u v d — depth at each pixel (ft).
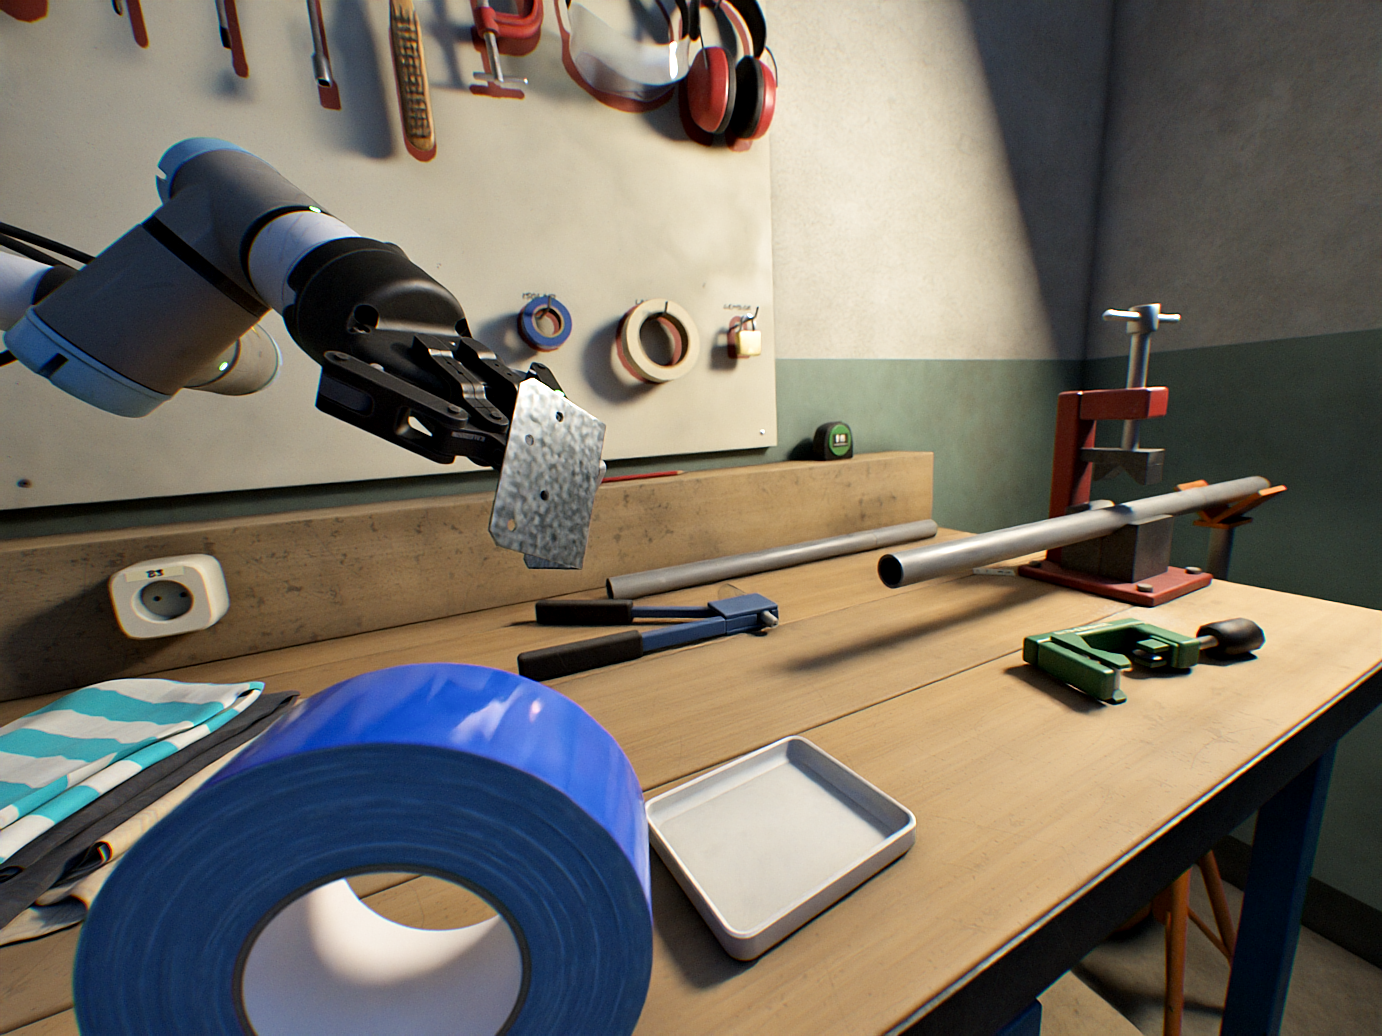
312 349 0.891
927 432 3.744
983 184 3.628
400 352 0.844
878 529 2.918
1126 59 3.946
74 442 1.805
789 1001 0.700
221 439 1.977
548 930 0.517
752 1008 0.694
